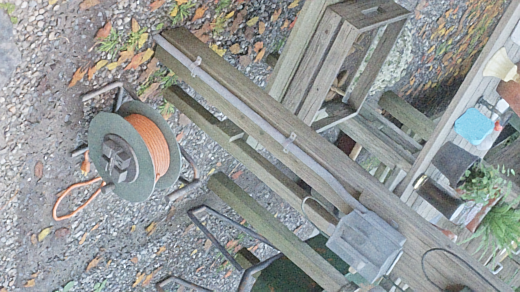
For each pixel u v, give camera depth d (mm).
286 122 2396
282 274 3390
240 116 2445
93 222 2979
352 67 2812
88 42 2314
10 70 2140
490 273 2196
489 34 5090
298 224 4694
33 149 2436
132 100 2494
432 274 2185
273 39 3099
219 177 3455
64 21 2185
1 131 2281
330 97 2740
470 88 2138
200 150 3234
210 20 2705
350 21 2459
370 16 2652
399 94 4541
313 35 2544
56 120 2432
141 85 2635
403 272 2236
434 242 2160
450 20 4425
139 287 3640
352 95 2863
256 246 4394
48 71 2256
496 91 2354
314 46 2541
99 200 2912
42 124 2394
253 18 2881
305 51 2576
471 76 2108
